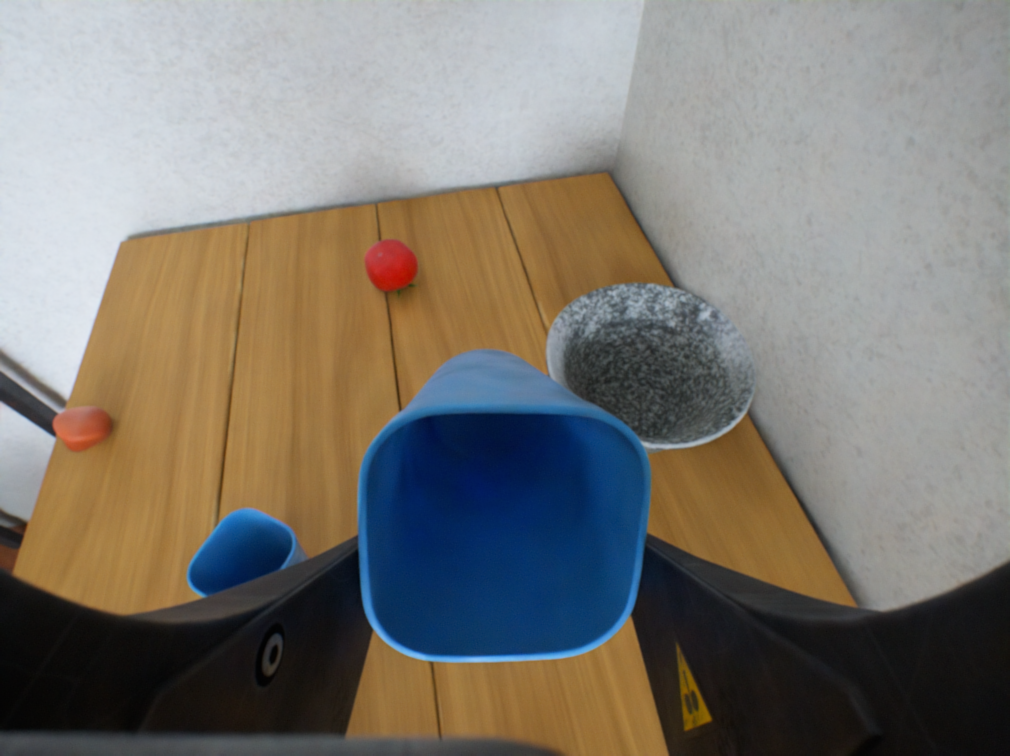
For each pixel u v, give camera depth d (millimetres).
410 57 620
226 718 64
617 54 669
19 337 821
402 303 632
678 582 97
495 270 664
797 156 428
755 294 518
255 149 667
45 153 615
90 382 567
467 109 686
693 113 567
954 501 345
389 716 386
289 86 616
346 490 491
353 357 584
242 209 730
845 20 359
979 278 303
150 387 563
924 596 382
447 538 160
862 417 411
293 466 506
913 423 366
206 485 495
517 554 156
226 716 64
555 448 185
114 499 487
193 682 57
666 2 577
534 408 106
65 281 759
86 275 759
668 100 613
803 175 426
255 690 71
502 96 682
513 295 638
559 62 662
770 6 426
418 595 134
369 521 112
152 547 461
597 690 394
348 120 663
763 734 68
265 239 704
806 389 470
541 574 147
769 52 437
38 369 884
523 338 598
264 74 600
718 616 81
